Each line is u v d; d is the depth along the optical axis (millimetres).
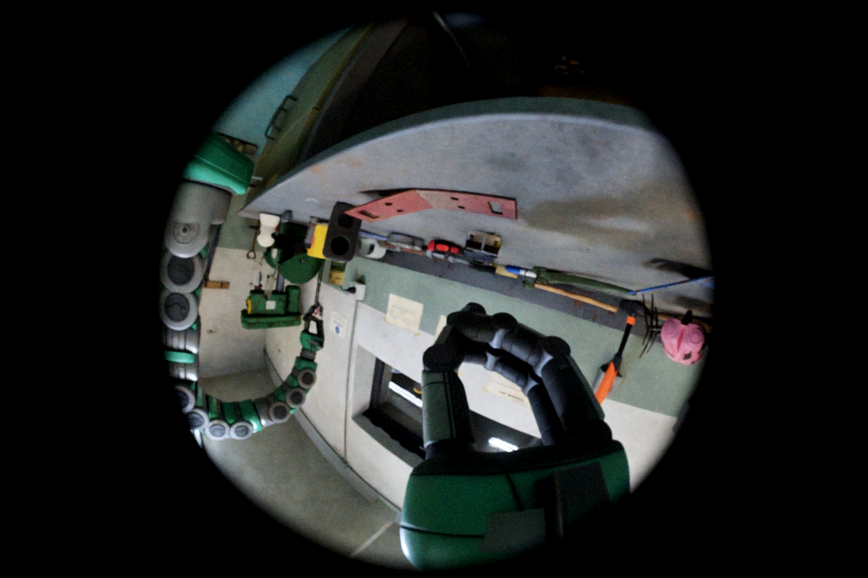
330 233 227
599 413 58
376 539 790
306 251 682
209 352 1559
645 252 102
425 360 101
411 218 255
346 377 1136
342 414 1217
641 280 174
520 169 80
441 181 120
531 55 303
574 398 68
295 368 550
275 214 451
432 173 110
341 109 241
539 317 640
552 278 351
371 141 83
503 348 114
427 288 869
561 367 82
